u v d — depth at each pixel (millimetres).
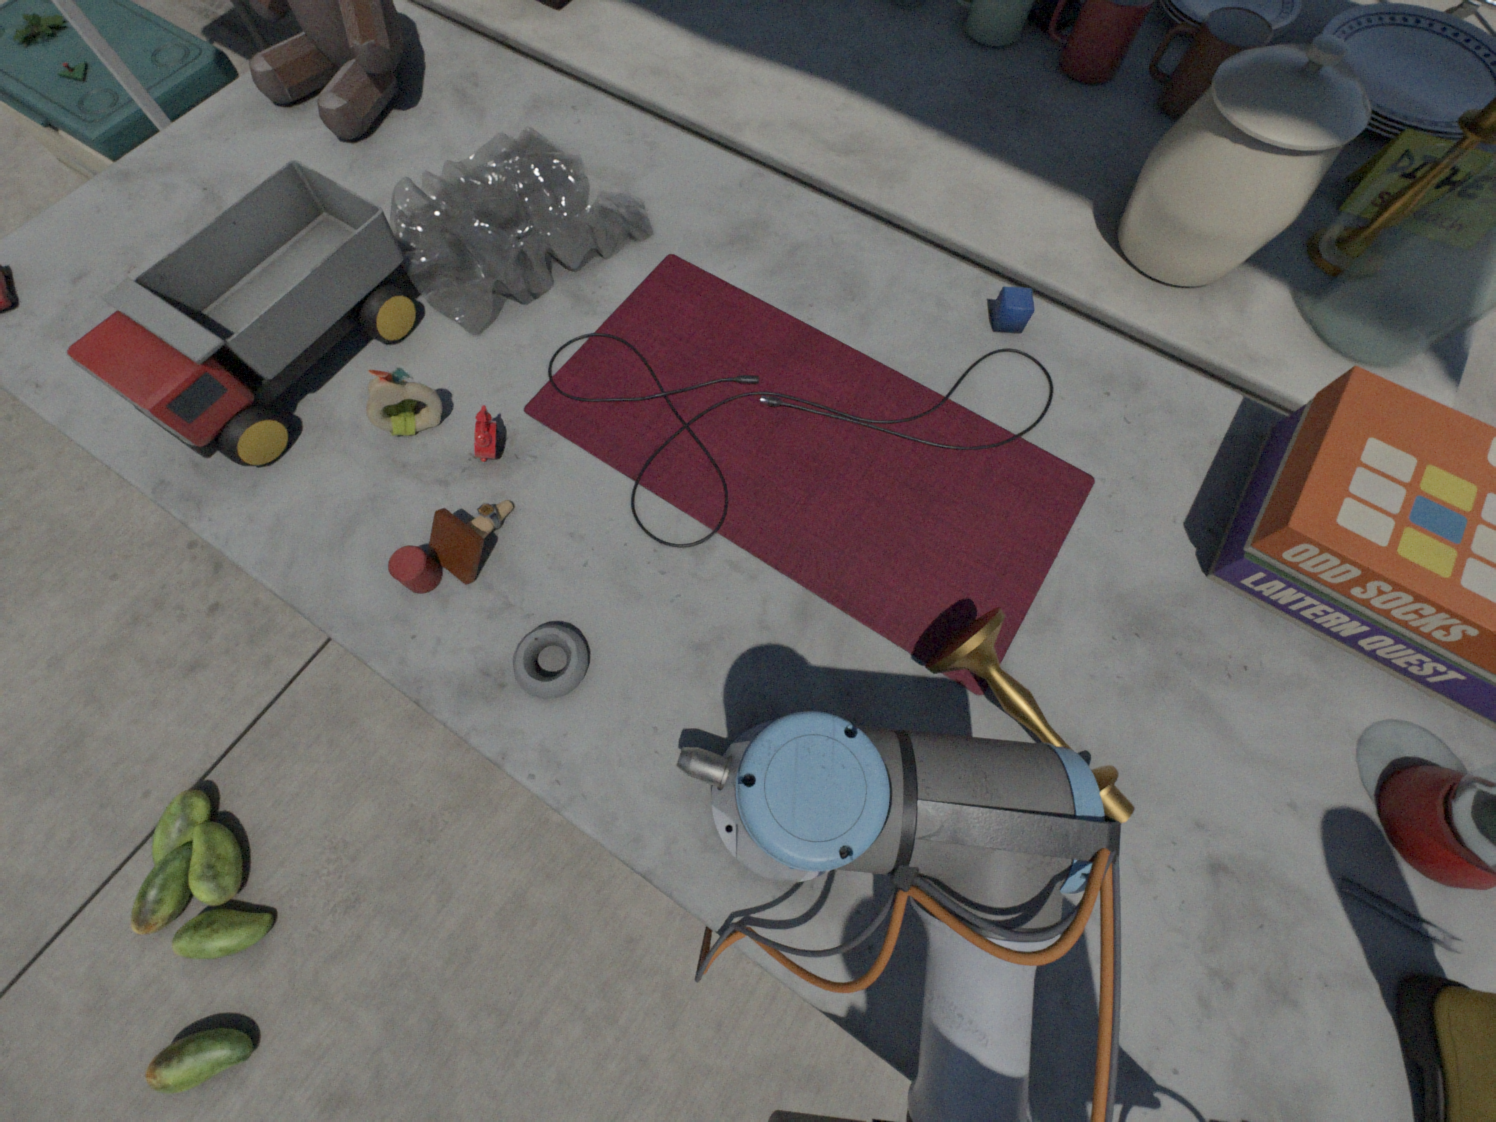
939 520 675
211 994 1149
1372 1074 504
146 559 1453
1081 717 603
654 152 878
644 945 1177
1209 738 596
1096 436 715
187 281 661
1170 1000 521
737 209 839
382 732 1315
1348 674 618
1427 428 591
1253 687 613
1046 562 658
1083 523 676
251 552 663
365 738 1311
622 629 634
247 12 1492
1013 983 393
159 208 839
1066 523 674
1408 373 746
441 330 767
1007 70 943
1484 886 534
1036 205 843
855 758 392
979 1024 391
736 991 1151
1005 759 410
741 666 621
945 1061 399
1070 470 697
